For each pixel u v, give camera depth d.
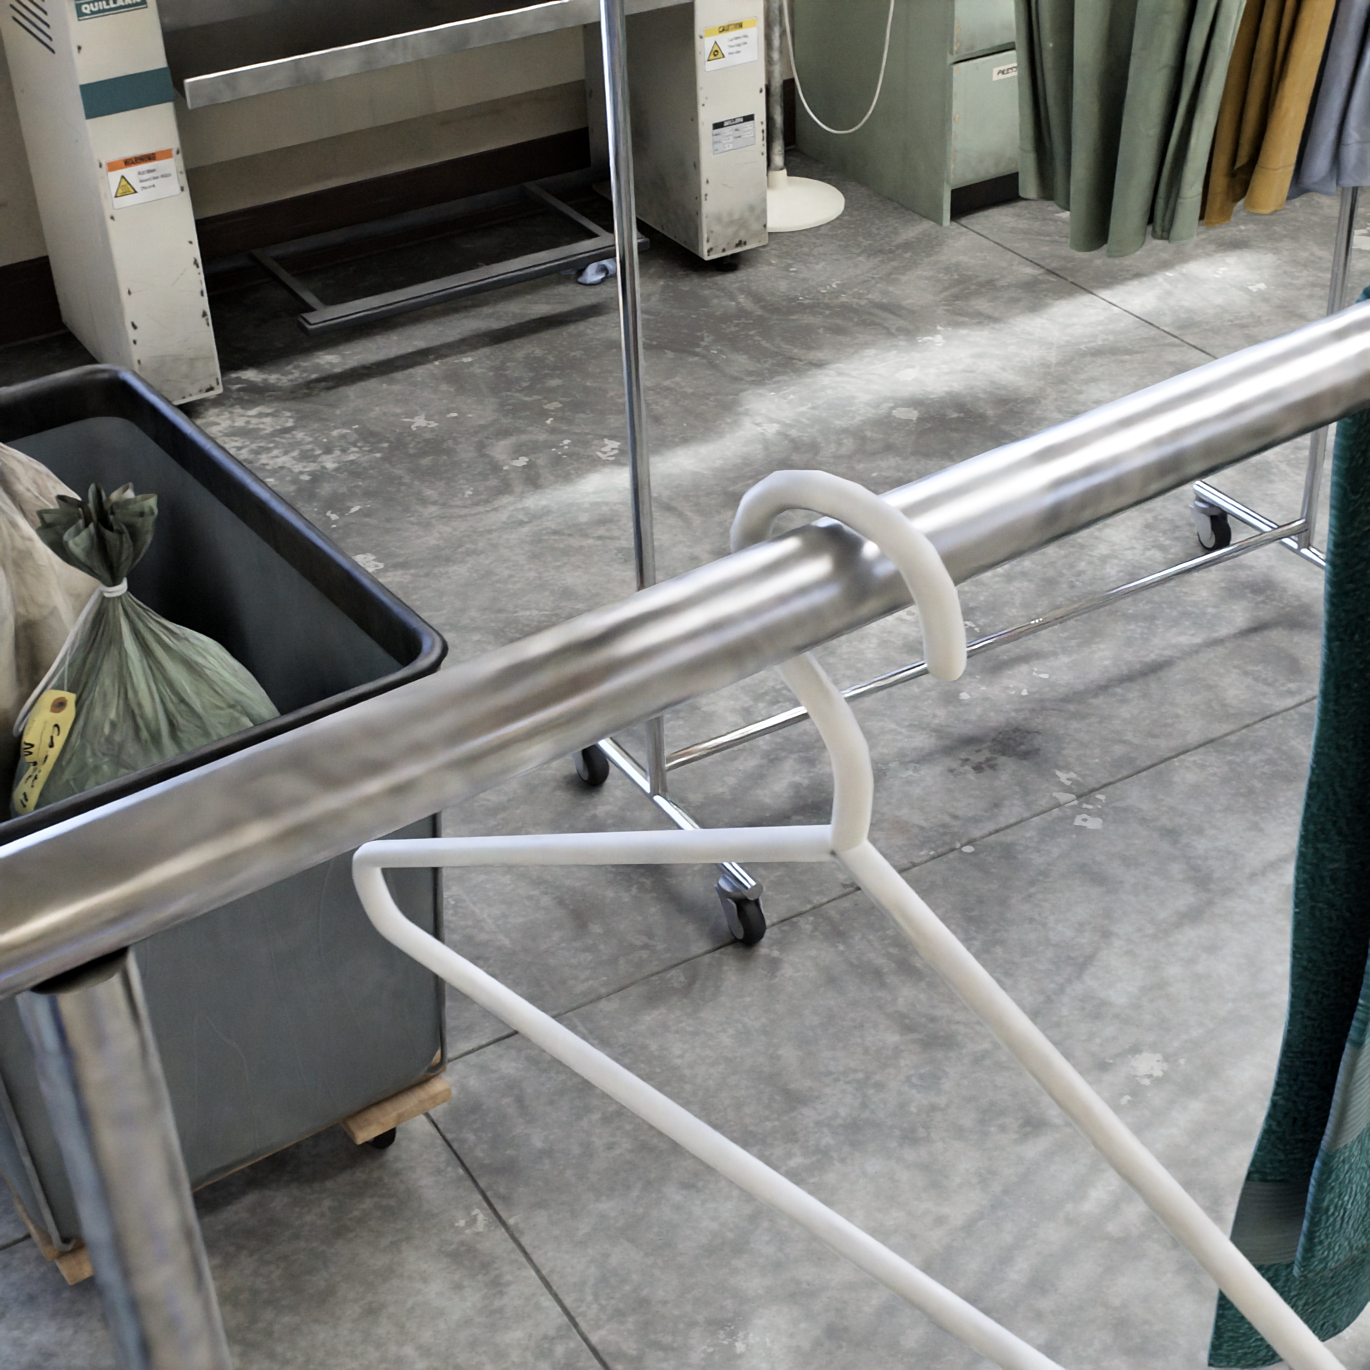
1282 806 3.062
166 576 2.799
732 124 4.438
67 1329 2.383
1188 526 3.700
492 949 2.873
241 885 0.402
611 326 4.431
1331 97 2.875
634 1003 2.778
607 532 3.753
